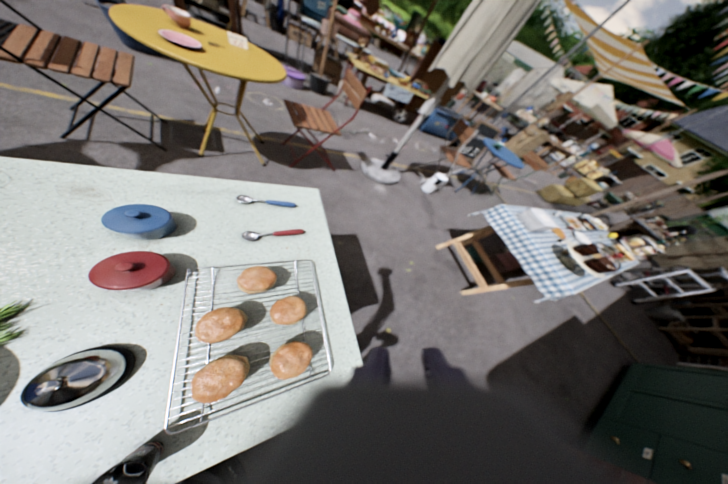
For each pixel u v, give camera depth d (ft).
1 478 0.662
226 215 1.495
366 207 5.756
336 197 5.475
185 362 0.982
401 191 7.025
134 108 4.422
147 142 4.085
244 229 1.491
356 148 7.438
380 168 6.809
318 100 8.410
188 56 2.652
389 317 4.089
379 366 0.306
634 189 27.699
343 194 5.666
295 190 1.921
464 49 3.622
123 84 2.947
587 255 3.517
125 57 3.260
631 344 7.574
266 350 1.138
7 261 0.932
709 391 4.651
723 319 9.520
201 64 2.671
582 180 13.594
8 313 0.838
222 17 6.049
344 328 1.383
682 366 8.010
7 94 3.505
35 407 0.697
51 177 1.184
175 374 0.947
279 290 1.300
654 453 3.526
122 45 5.408
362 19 11.400
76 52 2.932
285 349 1.035
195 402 0.923
